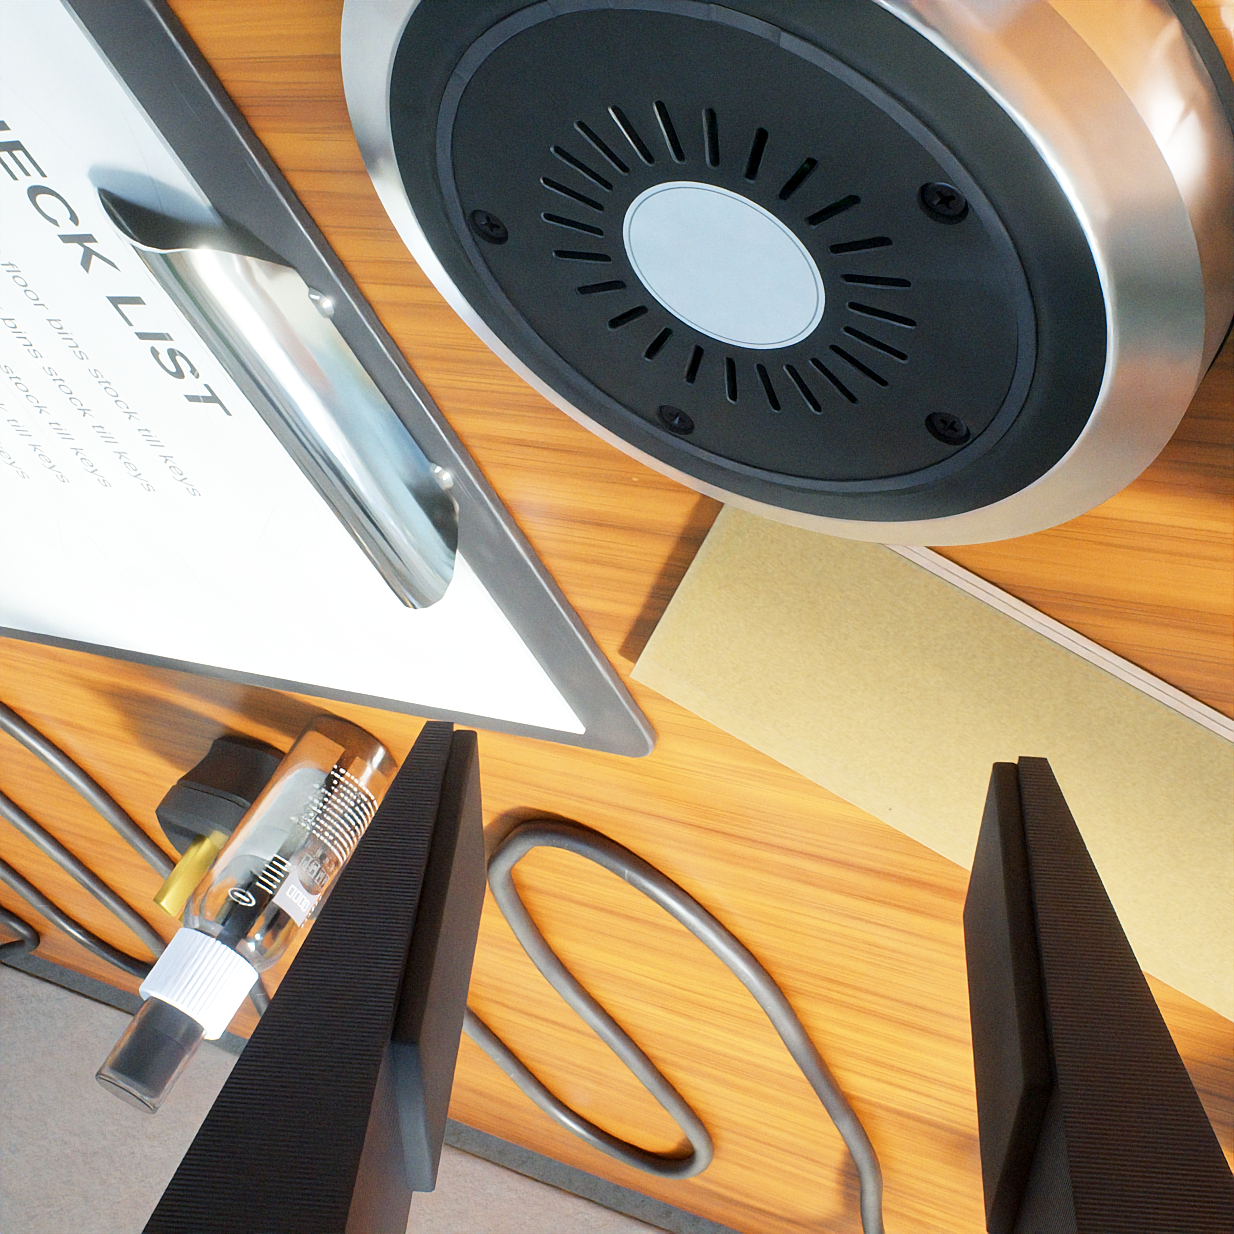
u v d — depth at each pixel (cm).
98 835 70.4
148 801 63.6
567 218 24.5
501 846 49.5
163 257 31.2
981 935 15.6
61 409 41.0
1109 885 35.7
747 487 27.5
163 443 39.9
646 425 27.3
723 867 44.8
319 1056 13.1
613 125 22.7
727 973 50.4
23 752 66.2
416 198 25.9
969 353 22.9
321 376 33.3
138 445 40.6
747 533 31.9
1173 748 31.0
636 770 42.8
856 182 21.5
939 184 21.0
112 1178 86.4
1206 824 32.4
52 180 33.5
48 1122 89.9
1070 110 19.7
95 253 34.8
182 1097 87.9
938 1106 50.8
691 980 52.2
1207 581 27.8
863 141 20.9
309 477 35.0
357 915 14.1
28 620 53.2
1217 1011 37.7
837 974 46.8
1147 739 31.1
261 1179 12.4
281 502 39.5
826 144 21.2
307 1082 13.0
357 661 44.3
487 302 26.9
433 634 41.1
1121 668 30.3
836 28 19.9
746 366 25.2
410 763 15.4
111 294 35.8
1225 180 20.9
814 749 37.0
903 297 22.6
